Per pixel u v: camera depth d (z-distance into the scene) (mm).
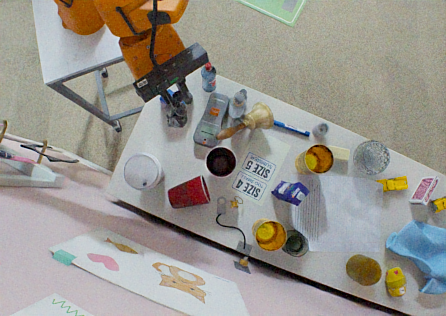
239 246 805
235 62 1726
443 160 1659
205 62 473
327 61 1729
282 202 821
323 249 804
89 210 633
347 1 1781
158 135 843
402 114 1692
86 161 1566
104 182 1186
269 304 504
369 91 1708
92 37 917
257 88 1707
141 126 846
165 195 823
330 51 1737
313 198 821
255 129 845
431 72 1726
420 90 1711
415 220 808
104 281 332
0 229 326
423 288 751
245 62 1726
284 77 1716
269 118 780
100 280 330
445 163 1656
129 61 459
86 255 374
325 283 793
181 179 828
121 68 1723
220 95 824
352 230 810
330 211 817
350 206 819
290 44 1741
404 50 1742
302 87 1709
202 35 1747
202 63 471
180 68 450
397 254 767
